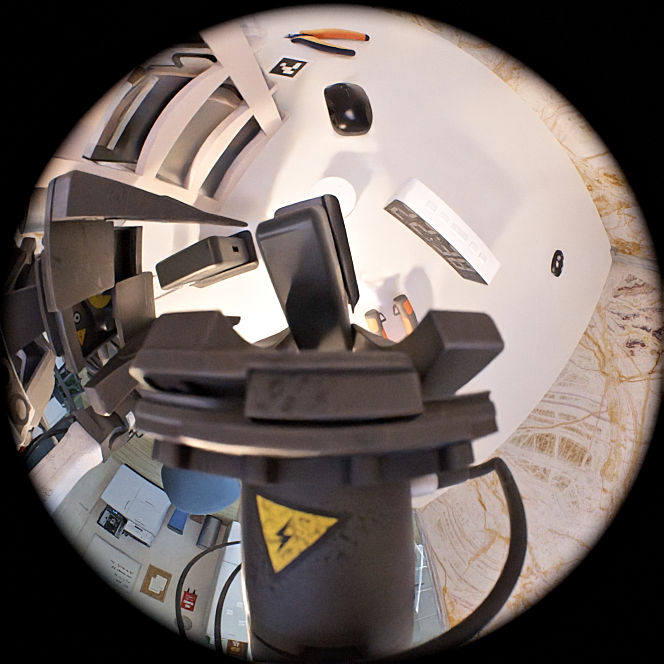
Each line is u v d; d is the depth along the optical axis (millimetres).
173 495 1216
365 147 218
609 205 151
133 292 108
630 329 177
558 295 289
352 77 165
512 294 293
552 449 297
